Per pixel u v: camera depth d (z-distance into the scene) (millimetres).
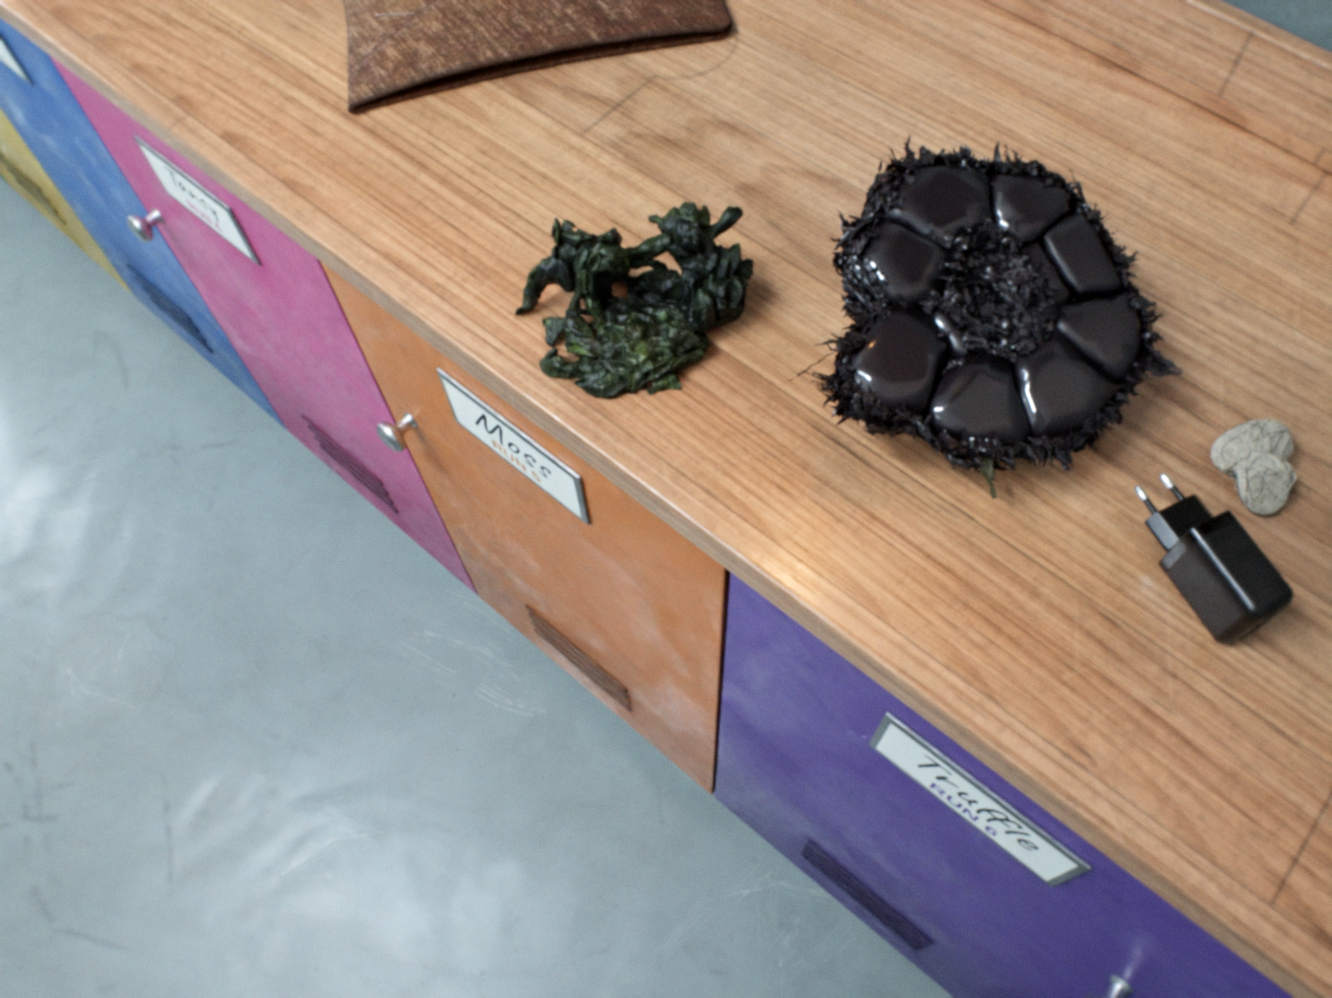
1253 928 455
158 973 1284
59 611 1529
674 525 584
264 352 1225
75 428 1686
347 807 1381
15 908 1324
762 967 1273
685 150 696
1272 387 594
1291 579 536
